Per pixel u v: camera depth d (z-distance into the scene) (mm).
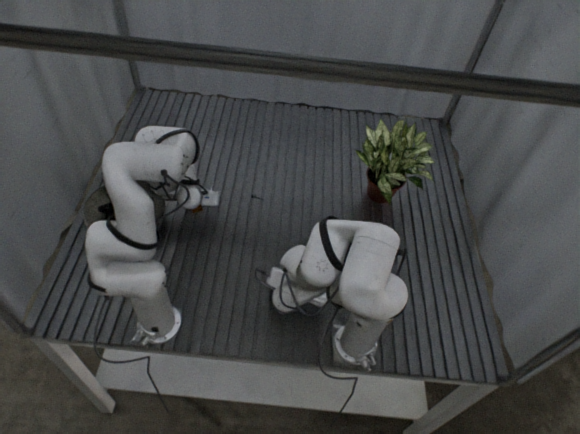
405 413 1808
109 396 1871
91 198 1477
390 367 1249
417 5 1608
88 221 1417
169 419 1948
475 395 1368
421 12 1632
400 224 1586
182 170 958
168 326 1230
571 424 2057
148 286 1031
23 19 1133
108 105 1715
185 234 1491
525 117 1334
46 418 1915
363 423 1994
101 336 1246
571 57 1146
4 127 1112
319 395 1829
